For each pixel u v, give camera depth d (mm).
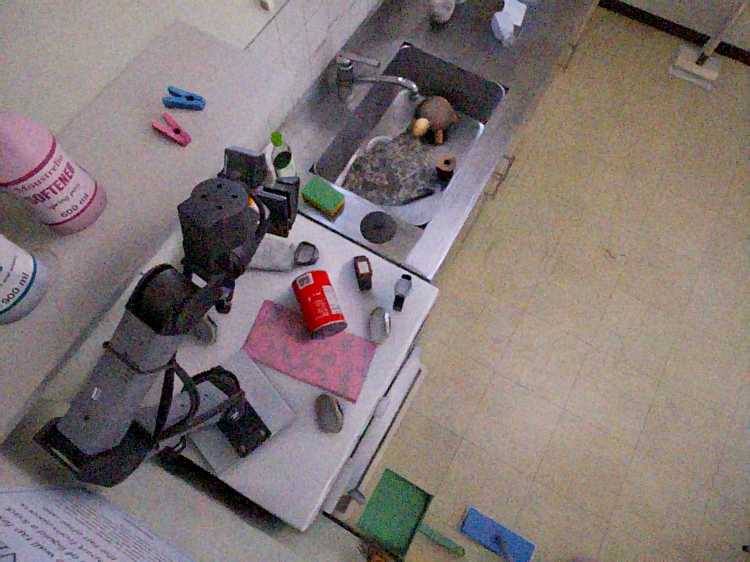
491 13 1556
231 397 831
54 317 615
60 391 1009
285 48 1125
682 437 1894
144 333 535
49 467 635
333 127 1387
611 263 2154
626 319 2062
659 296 2102
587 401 1937
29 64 630
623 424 1908
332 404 989
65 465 552
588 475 1839
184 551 631
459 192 1318
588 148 2371
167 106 733
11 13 583
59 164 571
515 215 2231
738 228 2228
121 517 609
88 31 681
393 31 1521
